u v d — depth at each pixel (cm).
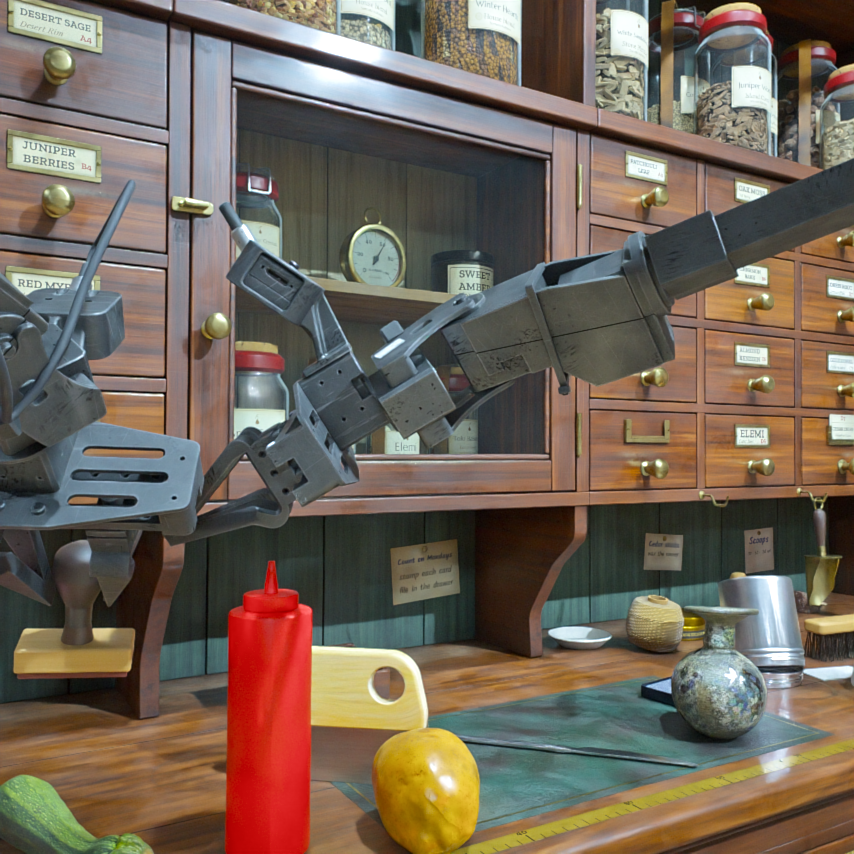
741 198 114.9
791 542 153.1
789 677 94.4
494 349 46.3
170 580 77.1
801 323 121.3
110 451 72.5
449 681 95.9
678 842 61.5
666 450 106.9
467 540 117.1
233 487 78.0
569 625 126.3
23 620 88.5
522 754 73.2
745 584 97.2
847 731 80.2
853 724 82.3
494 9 95.2
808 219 38.9
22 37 69.7
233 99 79.0
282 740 53.9
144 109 74.5
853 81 132.3
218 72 78.0
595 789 65.9
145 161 74.5
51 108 70.7
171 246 75.5
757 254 42.1
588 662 104.9
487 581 114.9
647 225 105.9
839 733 79.6
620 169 103.7
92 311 42.9
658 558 135.8
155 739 76.7
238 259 44.8
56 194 67.9
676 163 108.7
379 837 57.6
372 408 47.0
